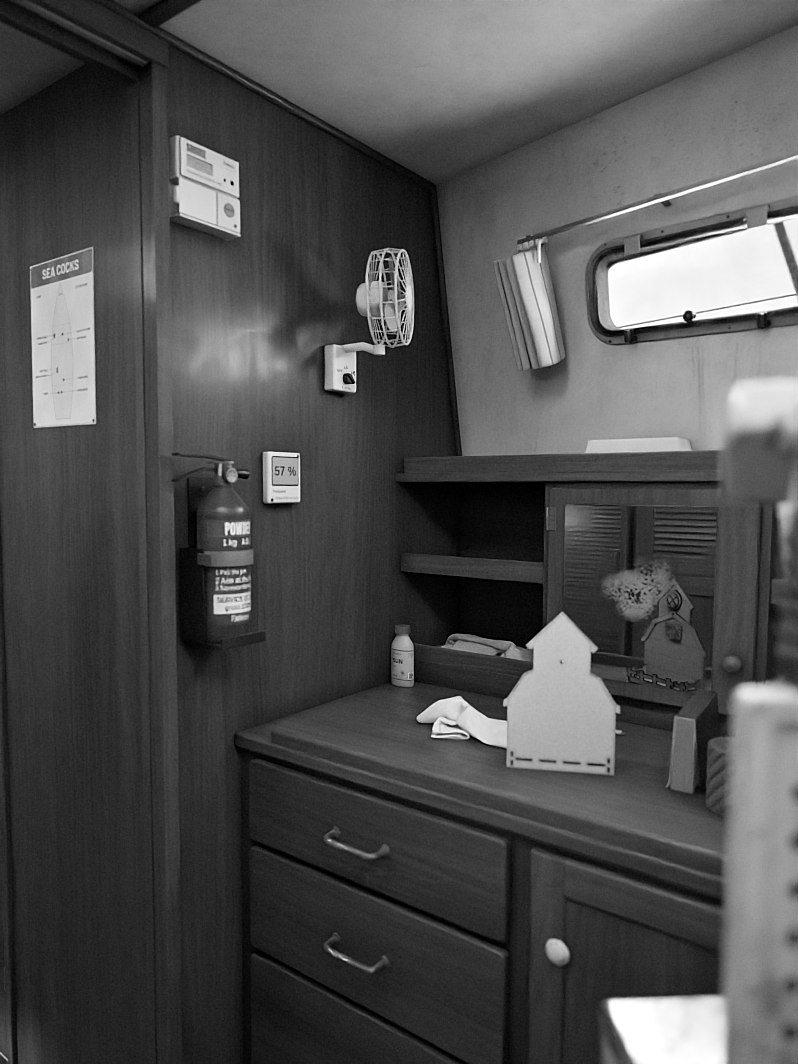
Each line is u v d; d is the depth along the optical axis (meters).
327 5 1.108
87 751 1.371
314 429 1.491
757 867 0.373
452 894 1.080
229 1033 1.383
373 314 1.446
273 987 1.323
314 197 1.462
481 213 1.684
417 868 1.116
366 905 1.181
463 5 1.107
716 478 1.292
